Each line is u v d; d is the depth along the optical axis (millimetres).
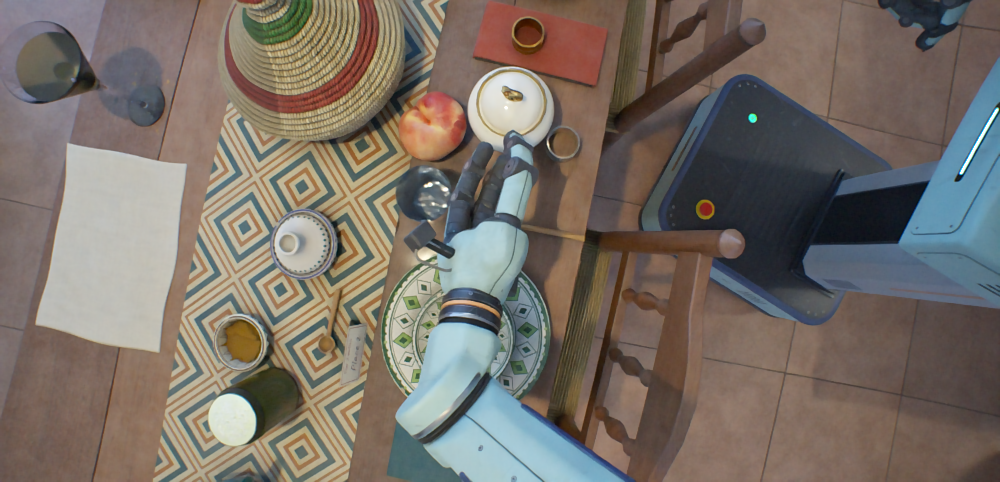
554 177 712
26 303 1462
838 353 1418
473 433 341
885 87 1455
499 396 374
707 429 1413
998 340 1412
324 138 660
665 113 1460
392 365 681
